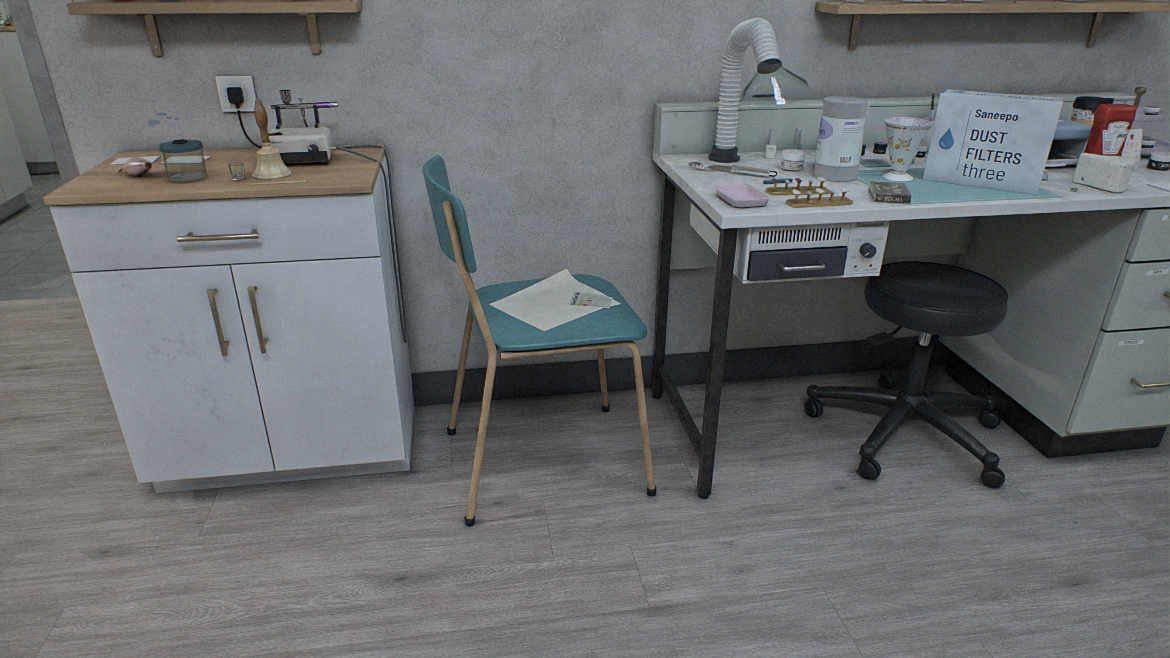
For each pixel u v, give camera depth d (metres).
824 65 2.040
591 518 1.846
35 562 1.706
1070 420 1.963
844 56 2.037
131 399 1.734
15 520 1.832
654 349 2.281
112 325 1.650
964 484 1.971
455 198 1.489
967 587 1.648
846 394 2.185
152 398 1.741
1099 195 1.681
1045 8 1.927
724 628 1.545
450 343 2.232
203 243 1.603
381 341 1.767
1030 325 2.075
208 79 1.820
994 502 1.906
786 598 1.618
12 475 1.991
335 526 1.817
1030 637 1.528
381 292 1.714
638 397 1.810
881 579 1.669
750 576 1.675
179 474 1.840
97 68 1.773
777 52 1.642
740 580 1.664
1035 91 2.169
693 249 2.166
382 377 1.809
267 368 1.753
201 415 1.779
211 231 1.594
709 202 1.623
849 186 1.740
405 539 1.778
